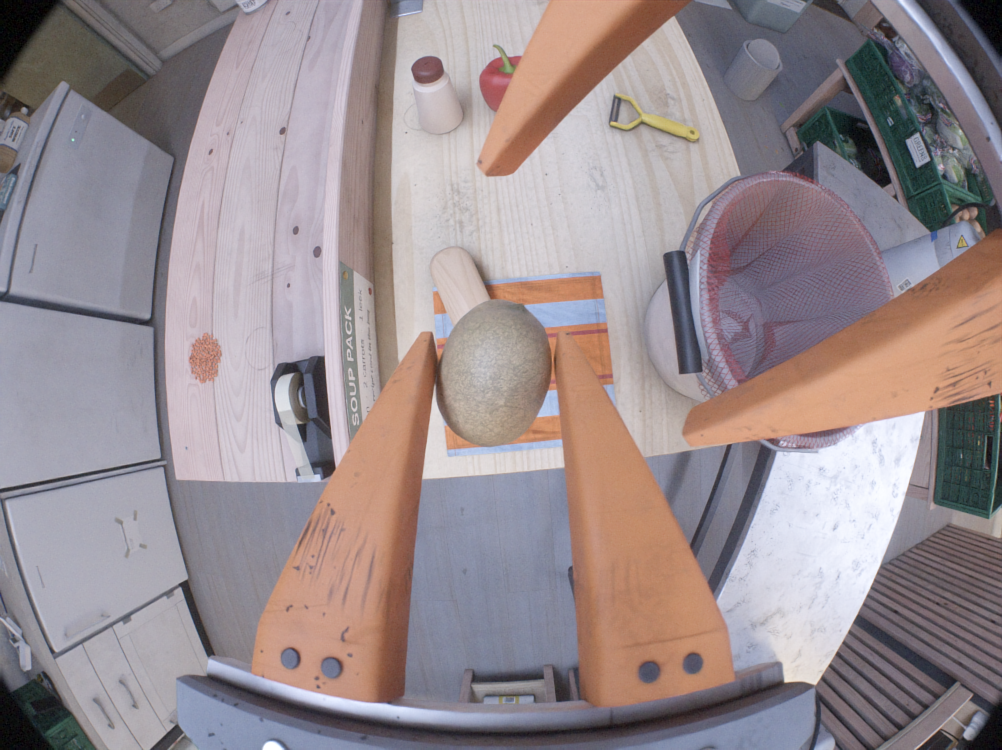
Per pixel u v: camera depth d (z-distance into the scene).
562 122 0.449
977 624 0.482
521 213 0.448
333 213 0.342
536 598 1.229
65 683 0.395
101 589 0.739
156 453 1.205
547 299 0.444
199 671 1.067
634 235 0.444
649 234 0.444
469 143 0.452
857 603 0.433
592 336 0.442
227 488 1.265
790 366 0.080
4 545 0.383
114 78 1.125
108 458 0.935
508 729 0.055
